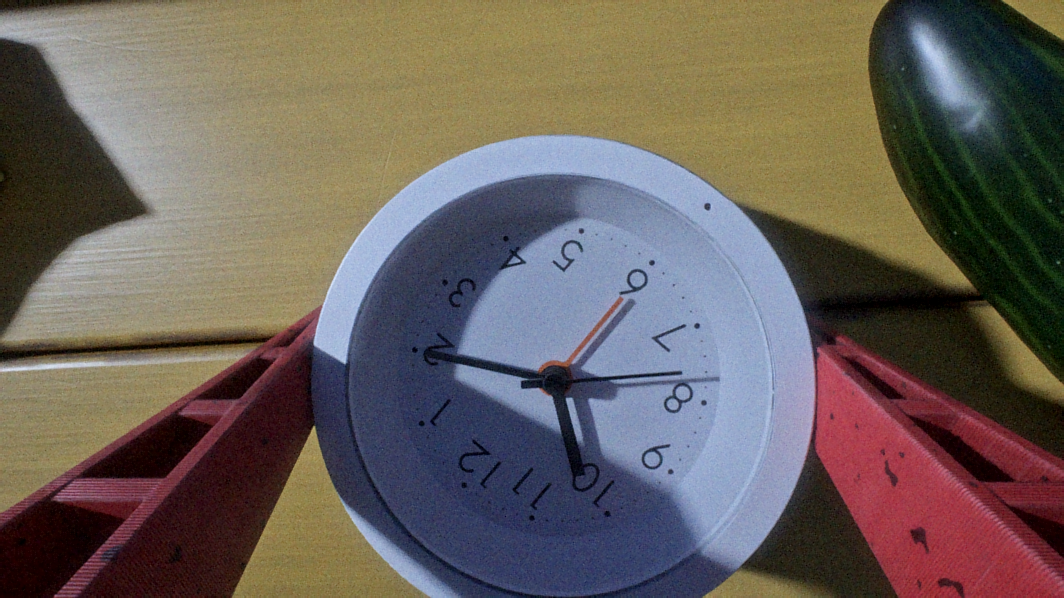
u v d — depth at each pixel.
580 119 0.126
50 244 0.137
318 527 0.132
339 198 0.131
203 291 0.134
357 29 0.130
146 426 0.064
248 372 0.079
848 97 0.122
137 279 0.135
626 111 0.126
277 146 0.132
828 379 0.076
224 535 0.062
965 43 0.093
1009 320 0.108
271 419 0.073
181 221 0.134
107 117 0.135
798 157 0.123
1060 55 0.087
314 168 0.131
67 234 0.136
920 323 0.121
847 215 0.122
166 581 0.052
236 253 0.133
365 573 0.132
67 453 0.137
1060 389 0.119
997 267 0.101
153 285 0.135
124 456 0.061
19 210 0.137
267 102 0.132
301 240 0.132
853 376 0.072
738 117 0.124
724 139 0.124
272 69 0.132
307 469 0.132
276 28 0.131
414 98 0.129
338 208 0.131
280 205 0.132
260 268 0.133
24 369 0.138
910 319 0.122
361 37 0.130
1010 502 0.051
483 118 0.128
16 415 0.138
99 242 0.136
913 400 0.066
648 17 0.125
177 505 0.054
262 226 0.132
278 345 0.085
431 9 0.129
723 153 0.124
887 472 0.063
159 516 0.052
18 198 0.137
